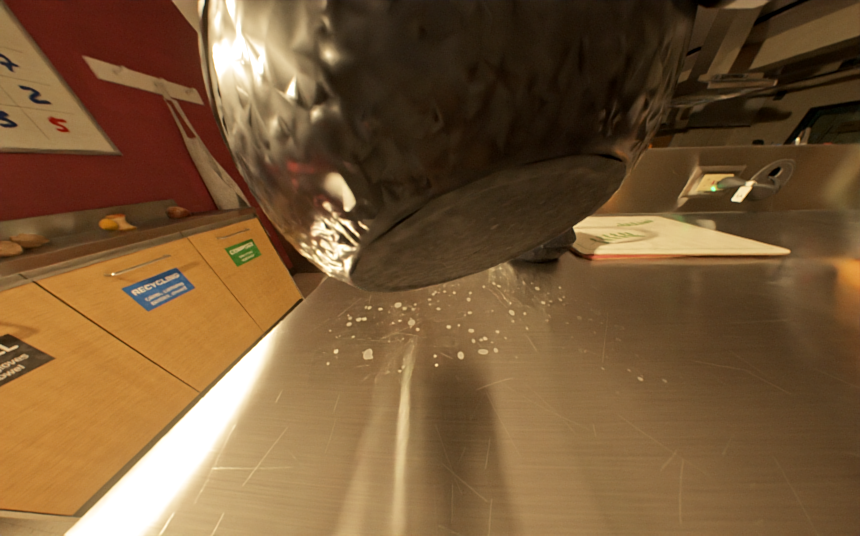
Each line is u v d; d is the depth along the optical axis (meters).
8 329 0.492
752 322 0.144
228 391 0.122
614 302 0.177
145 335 0.760
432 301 0.197
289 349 0.152
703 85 1.930
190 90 1.266
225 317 1.071
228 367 1.118
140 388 0.740
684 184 0.417
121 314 0.699
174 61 1.217
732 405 0.096
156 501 0.078
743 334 0.135
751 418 0.090
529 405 0.106
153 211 1.130
